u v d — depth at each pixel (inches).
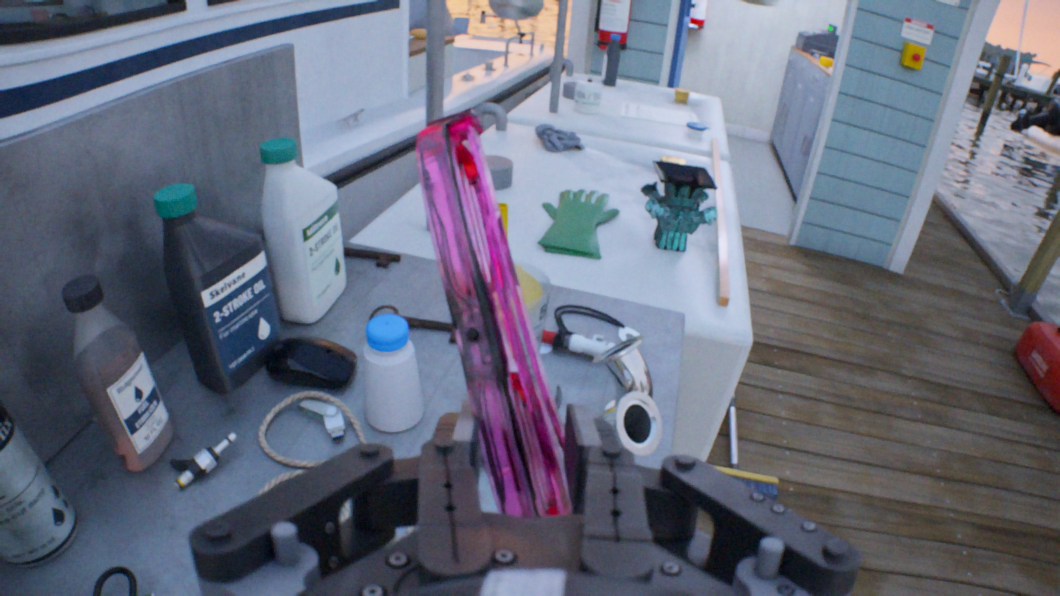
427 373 24.06
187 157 22.25
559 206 45.93
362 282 29.61
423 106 89.45
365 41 78.21
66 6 94.38
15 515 12.81
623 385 21.15
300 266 24.40
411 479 5.28
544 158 56.97
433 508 4.04
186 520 16.53
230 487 17.99
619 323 27.82
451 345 25.78
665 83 109.69
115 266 19.55
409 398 20.66
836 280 106.12
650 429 18.79
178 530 16.15
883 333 91.19
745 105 181.98
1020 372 83.58
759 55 171.44
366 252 31.61
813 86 129.97
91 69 36.82
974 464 64.60
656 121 73.34
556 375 24.58
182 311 19.63
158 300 22.40
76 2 96.17
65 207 16.52
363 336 25.81
